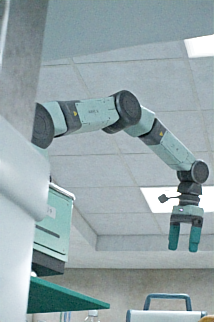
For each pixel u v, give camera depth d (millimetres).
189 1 555
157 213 6092
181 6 562
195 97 4211
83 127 1861
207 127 4565
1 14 388
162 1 558
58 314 7188
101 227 6559
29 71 409
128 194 5746
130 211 6111
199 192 2171
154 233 6618
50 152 5094
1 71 378
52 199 1637
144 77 4048
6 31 386
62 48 632
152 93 4211
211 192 5579
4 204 360
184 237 6587
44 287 1490
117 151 4992
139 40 612
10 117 384
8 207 363
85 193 5791
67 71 4045
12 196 363
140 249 6636
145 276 7146
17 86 394
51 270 1607
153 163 5147
